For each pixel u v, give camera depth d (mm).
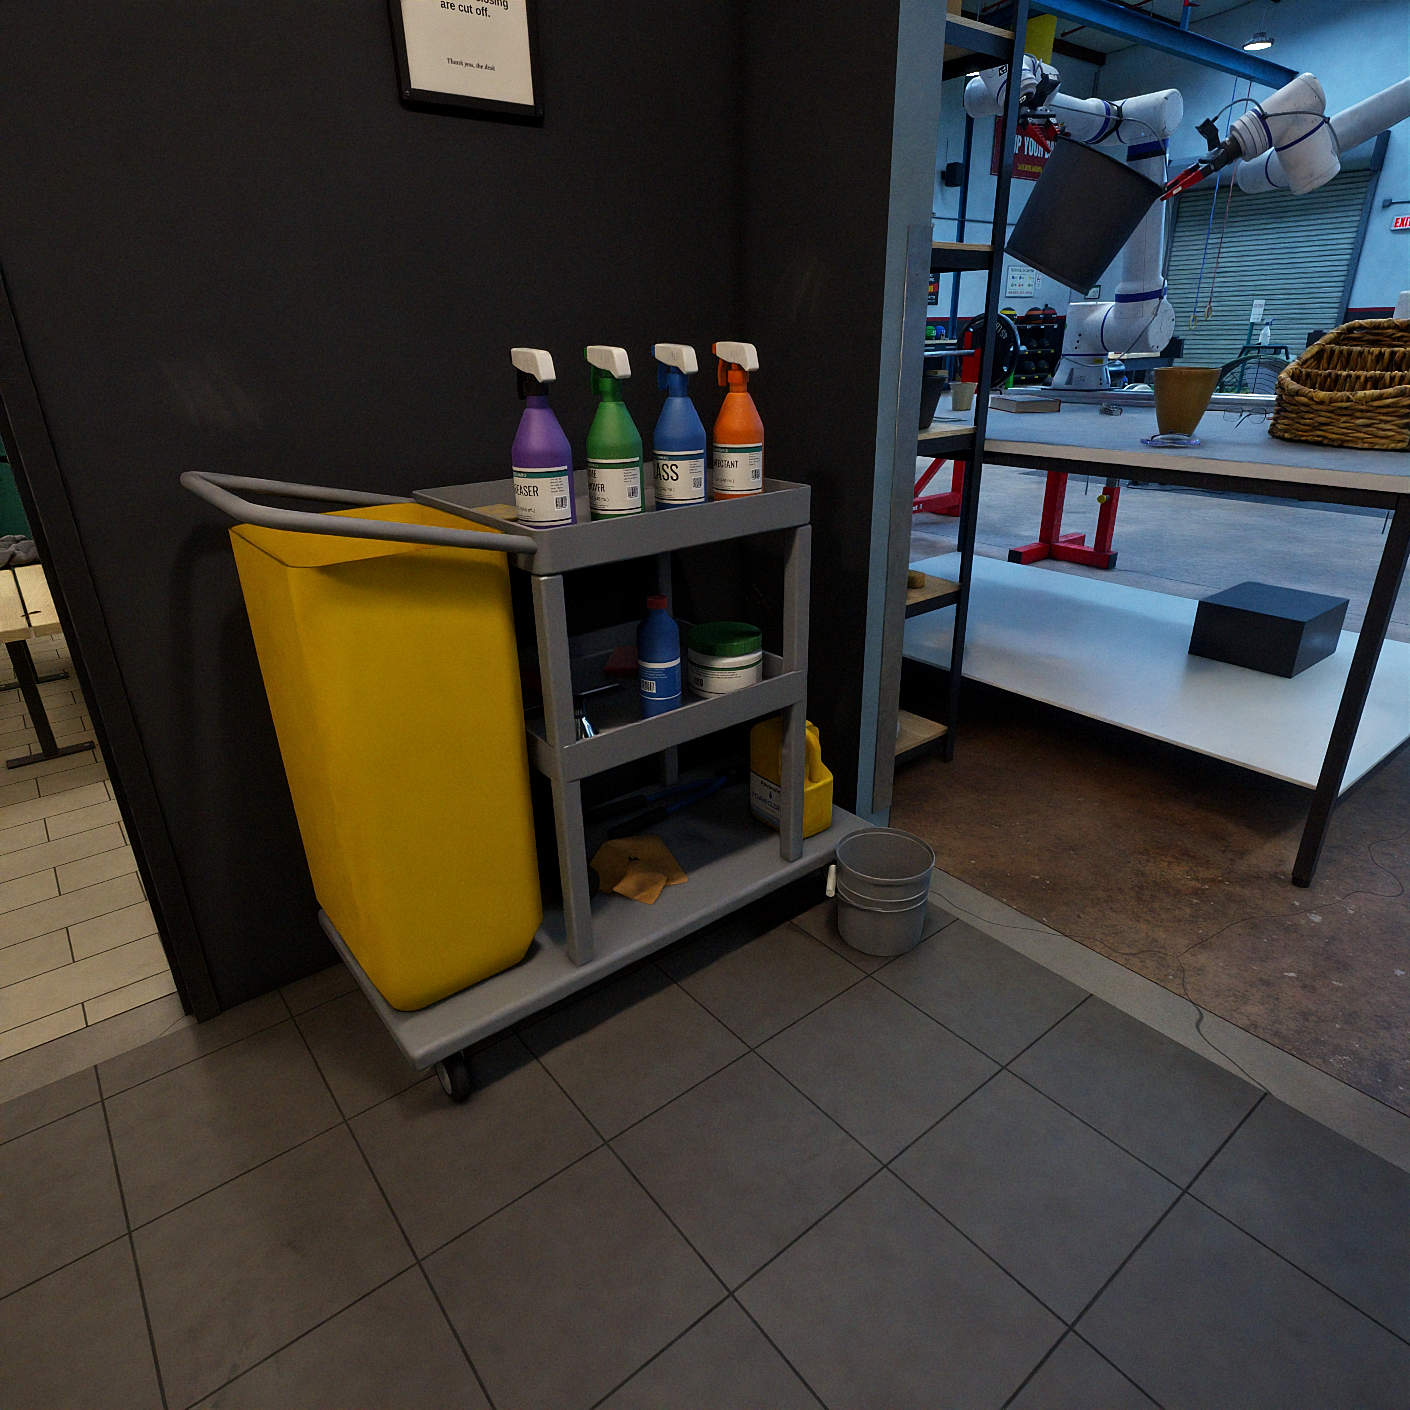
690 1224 1238
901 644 1948
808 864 1796
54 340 1215
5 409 1212
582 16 1522
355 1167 1333
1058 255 2172
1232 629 2543
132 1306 1148
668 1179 1304
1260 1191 1268
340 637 1125
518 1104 1436
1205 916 1856
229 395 1363
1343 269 14640
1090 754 2560
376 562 1126
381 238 1430
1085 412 2845
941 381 2110
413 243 1462
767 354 1879
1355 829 2159
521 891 1431
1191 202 16113
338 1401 1041
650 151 1671
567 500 1284
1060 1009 1612
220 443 1374
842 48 1547
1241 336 16039
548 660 1283
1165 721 2213
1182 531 5231
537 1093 1456
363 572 1119
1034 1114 1399
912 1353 1077
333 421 1466
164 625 1400
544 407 1249
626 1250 1205
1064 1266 1173
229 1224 1251
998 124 15544
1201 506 5919
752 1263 1185
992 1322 1109
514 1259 1196
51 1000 1684
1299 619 2413
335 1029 1600
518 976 1483
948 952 1764
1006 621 2979
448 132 1445
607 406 1313
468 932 1390
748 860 1793
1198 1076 1463
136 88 1191
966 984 1677
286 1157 1352
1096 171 2069
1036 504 6094
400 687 1196
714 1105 1427
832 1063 1504
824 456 1827
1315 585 4126
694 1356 1079
